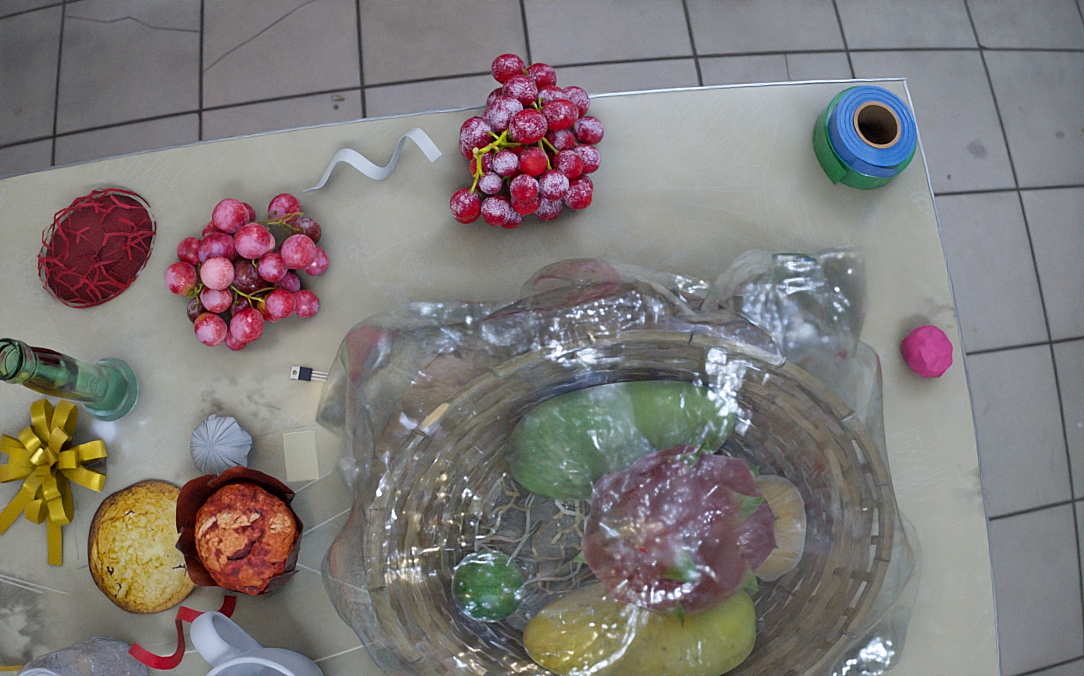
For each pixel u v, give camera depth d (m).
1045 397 1.503
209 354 0.674
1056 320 1.528
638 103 0.712
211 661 0.549
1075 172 1.579
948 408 0.673
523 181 0.632
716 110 0.712
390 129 0.706
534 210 0.660
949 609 0.646
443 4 1.615
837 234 0.696
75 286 0.664
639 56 1.601
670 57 1.603
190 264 0.664
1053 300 1.534
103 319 0.678
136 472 0.658
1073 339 1.523
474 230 0.693
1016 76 1.612
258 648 0.607
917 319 0.685
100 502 0.654
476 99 1.582
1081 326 1.527
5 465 0.634
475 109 0.710
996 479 1.477
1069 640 1.427
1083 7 1.647
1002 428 1.493
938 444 0.668
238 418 0.666
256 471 0.608
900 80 0.721
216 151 0.702
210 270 0.619
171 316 0.679
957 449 0.668
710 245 0.693
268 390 0.670
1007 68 1.614
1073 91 1.610
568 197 0.658
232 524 0.590
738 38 1.611
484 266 0.688
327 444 0.664
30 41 1.602
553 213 0.676
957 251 1.547
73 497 0.654
